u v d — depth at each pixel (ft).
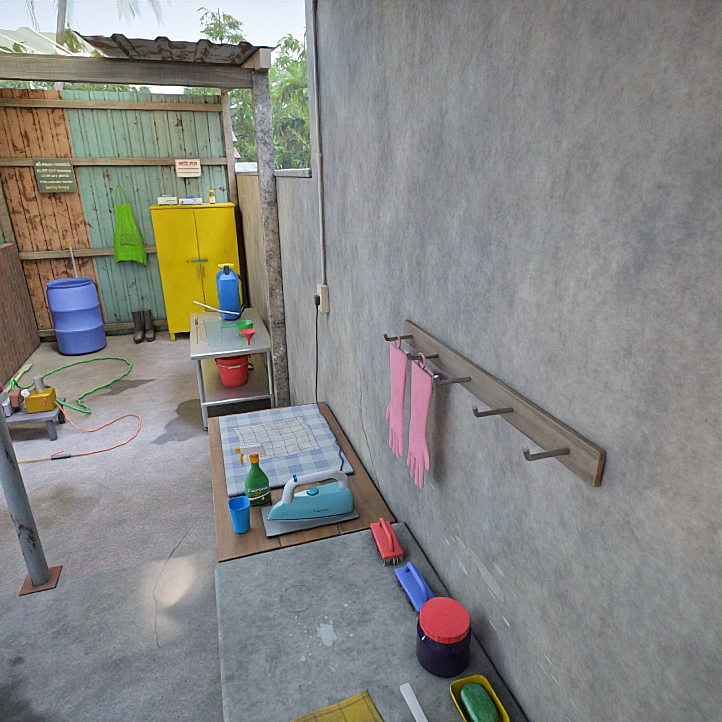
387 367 5.117
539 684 3.103
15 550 8.516
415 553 4.692
